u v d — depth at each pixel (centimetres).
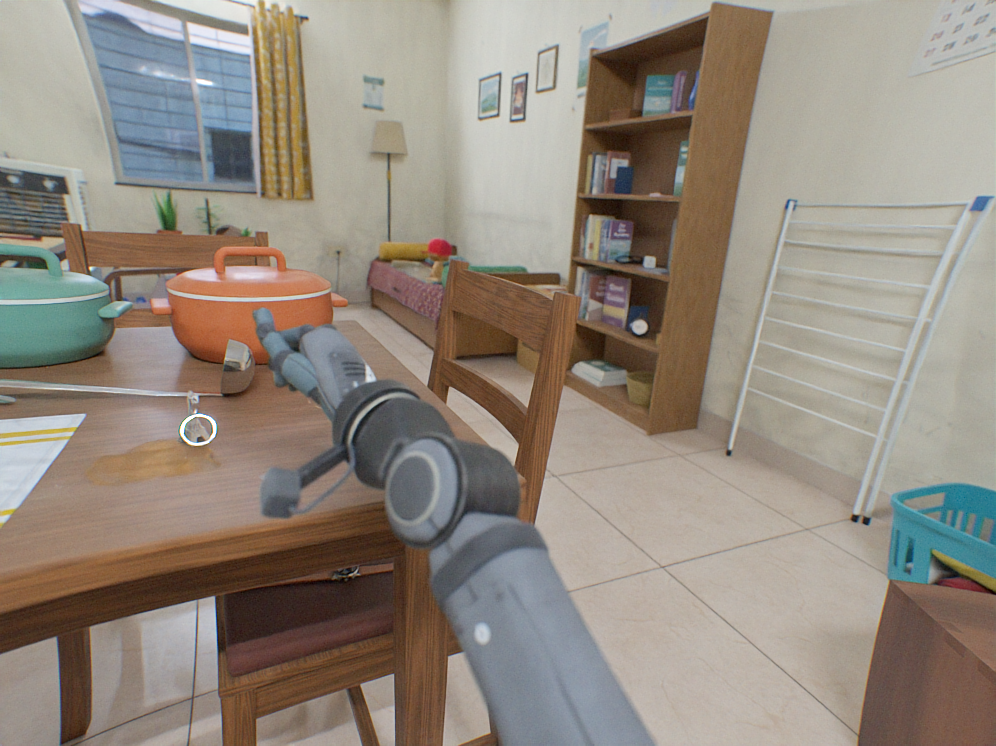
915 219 193.1
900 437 201.3
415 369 352.1
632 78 300.9
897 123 197.0
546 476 226.1
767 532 196.2
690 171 237.4
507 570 29.0
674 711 125.7
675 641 145.3
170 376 81.9
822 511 212.0
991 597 109.6
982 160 180.3
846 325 214.2
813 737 123.7
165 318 138.7
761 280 245.0
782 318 237.5
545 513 199.8
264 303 84.3
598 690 25.9
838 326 216.9
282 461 58.8
